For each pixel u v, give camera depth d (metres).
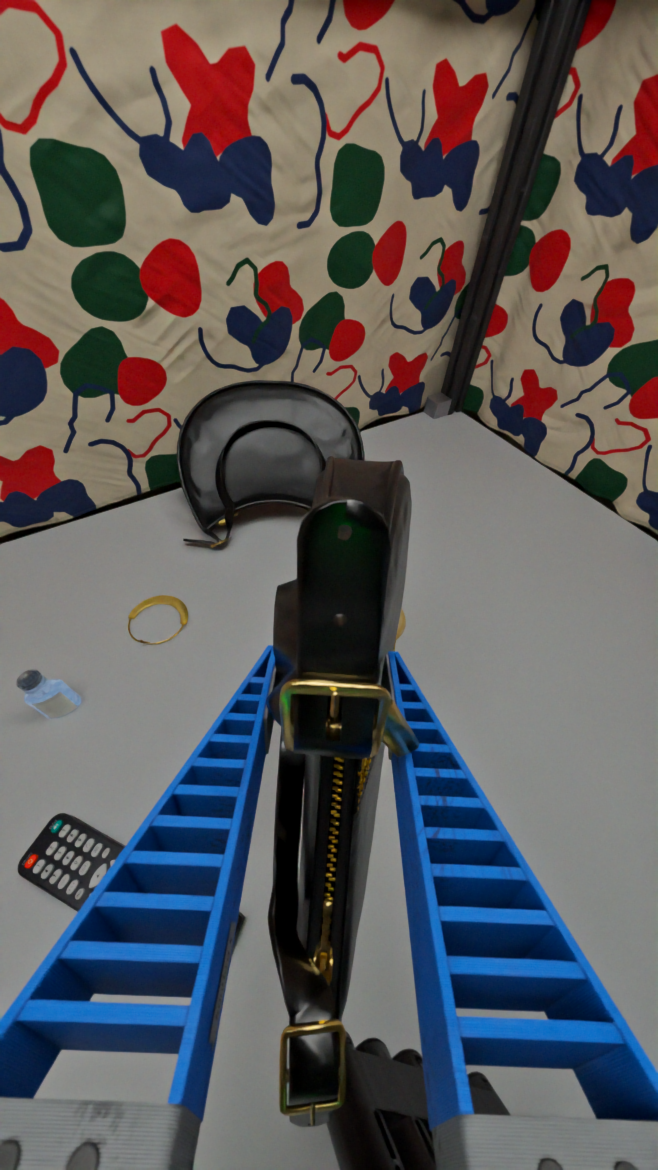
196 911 0.087
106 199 0.409
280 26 0.393
